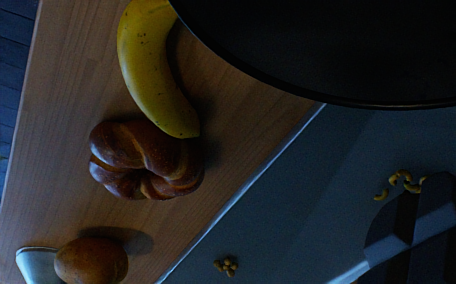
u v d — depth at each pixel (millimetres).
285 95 517
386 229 94
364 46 193
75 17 490
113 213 753
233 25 182
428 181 91
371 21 197
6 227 849
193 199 688
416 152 540
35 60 543
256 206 667
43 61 542
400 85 183
